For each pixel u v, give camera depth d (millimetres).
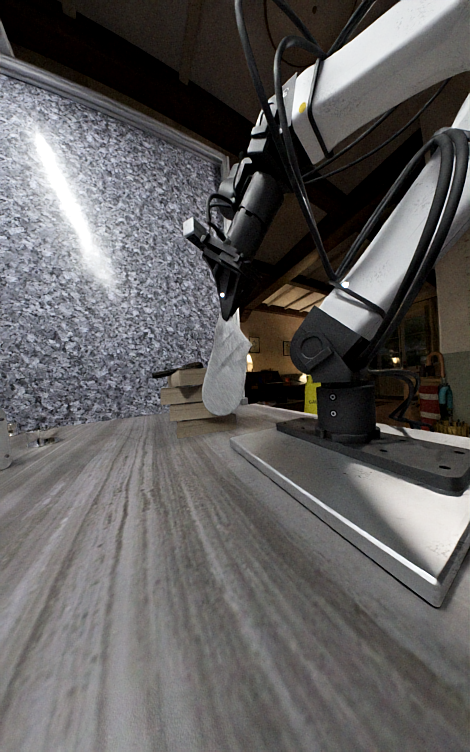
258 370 4683
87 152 494
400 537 81
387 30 129
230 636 60
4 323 422
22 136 423
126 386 553
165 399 309
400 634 56
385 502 105
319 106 174
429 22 112
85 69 804
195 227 287
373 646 54
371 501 107
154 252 588
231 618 65
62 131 463
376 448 160
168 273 610
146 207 574
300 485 130
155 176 585
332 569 81
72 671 51
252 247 277
